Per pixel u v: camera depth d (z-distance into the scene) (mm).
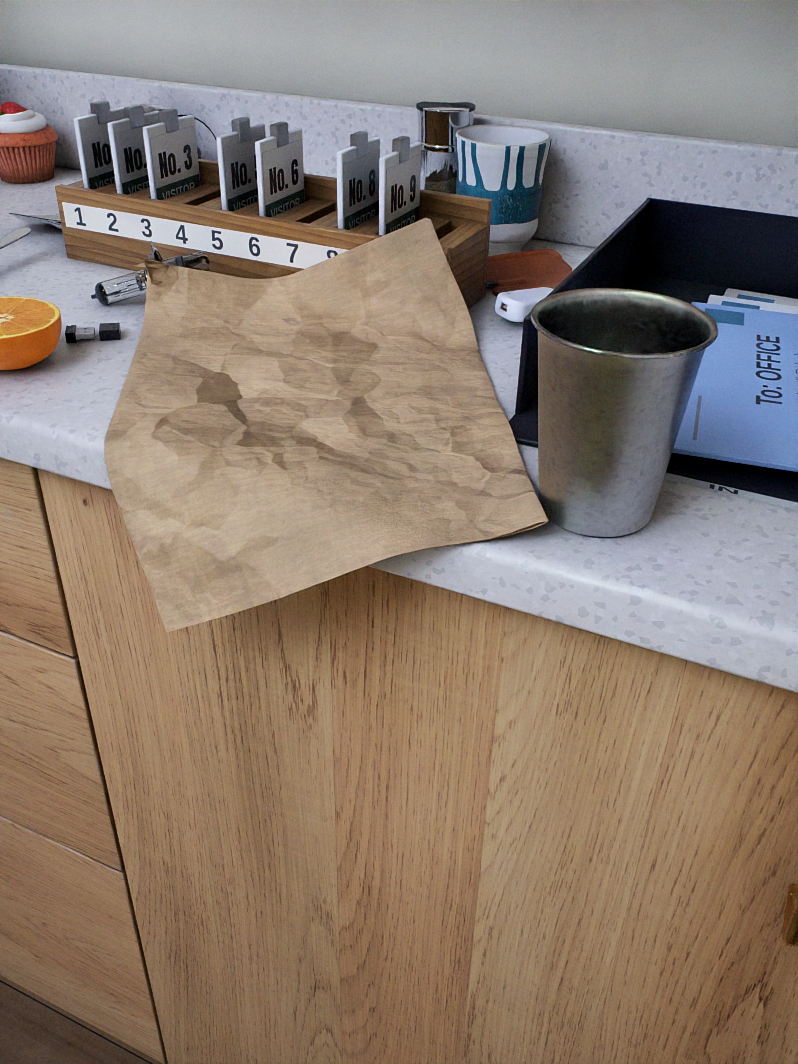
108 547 634
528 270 803
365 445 548
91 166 786
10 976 1108
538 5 830
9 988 1216
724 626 427
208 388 608
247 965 841
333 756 640
